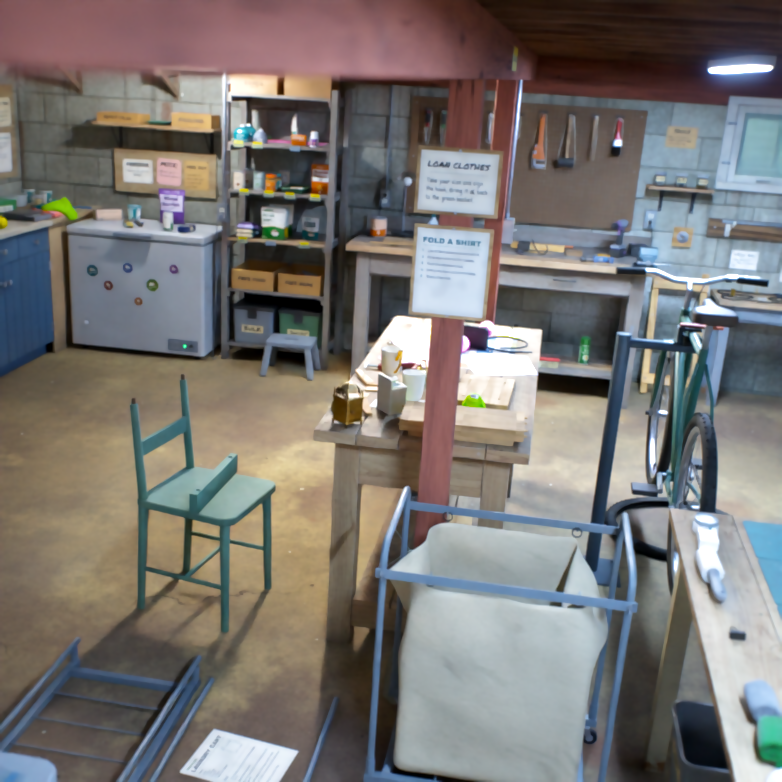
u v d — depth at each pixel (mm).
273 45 644
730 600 2330
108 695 3205
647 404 6456
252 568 4063
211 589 3884
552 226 6679
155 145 6971
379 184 6789
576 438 5764
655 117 6350
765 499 5062
